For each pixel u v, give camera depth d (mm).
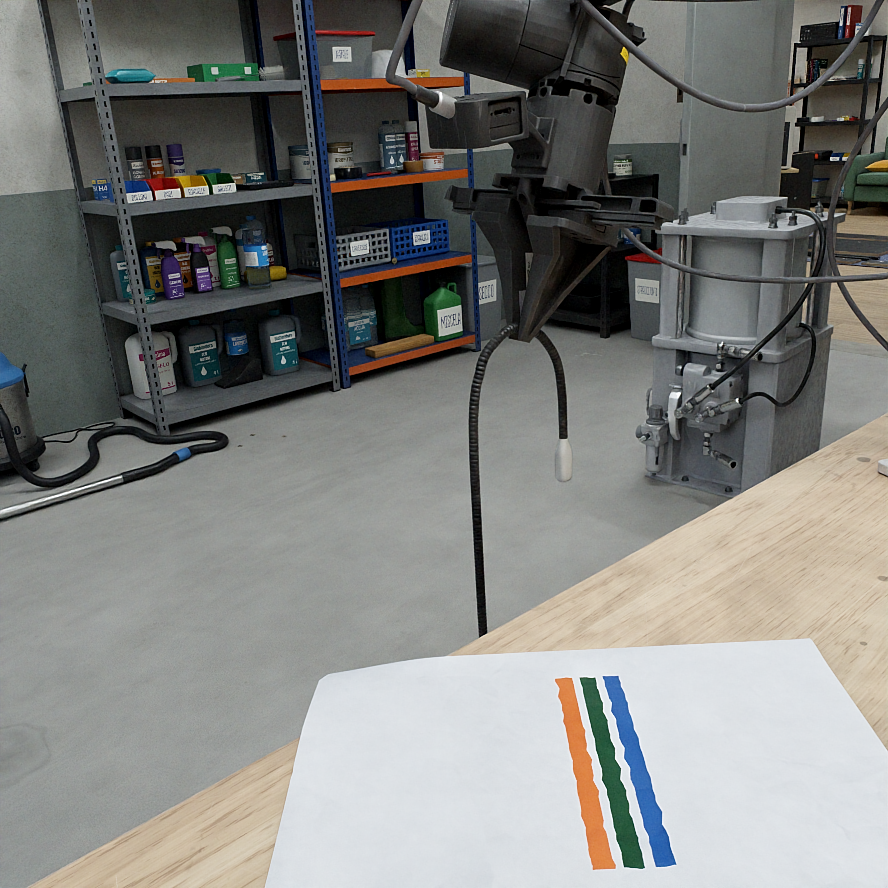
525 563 2453
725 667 477
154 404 3553
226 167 3978
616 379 4065
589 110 525
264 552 2603
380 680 484
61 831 1598
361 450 3367
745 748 417
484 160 4978
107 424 3843
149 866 370
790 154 4853
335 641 2135
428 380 4217
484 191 598
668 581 569
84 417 3822
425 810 390
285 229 4249
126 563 2584
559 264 561
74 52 3451
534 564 2444
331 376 4089
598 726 437
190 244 3951
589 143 530
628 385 3967
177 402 3755
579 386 3993
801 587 553
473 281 4534
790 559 587
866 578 559
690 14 3675
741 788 392
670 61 4522
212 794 409
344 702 467
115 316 3622
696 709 445
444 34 548
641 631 516
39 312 3596
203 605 2331
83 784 1711
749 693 455
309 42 3610
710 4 3708
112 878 366
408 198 4690
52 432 3747
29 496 3112
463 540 2606
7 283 3490
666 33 4495
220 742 1806
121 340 3849
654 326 4633
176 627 2235
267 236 4195
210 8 3759
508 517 2738
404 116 4549
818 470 724
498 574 2402
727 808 382
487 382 4132
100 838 1576
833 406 3549
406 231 4734
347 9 4187
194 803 404
